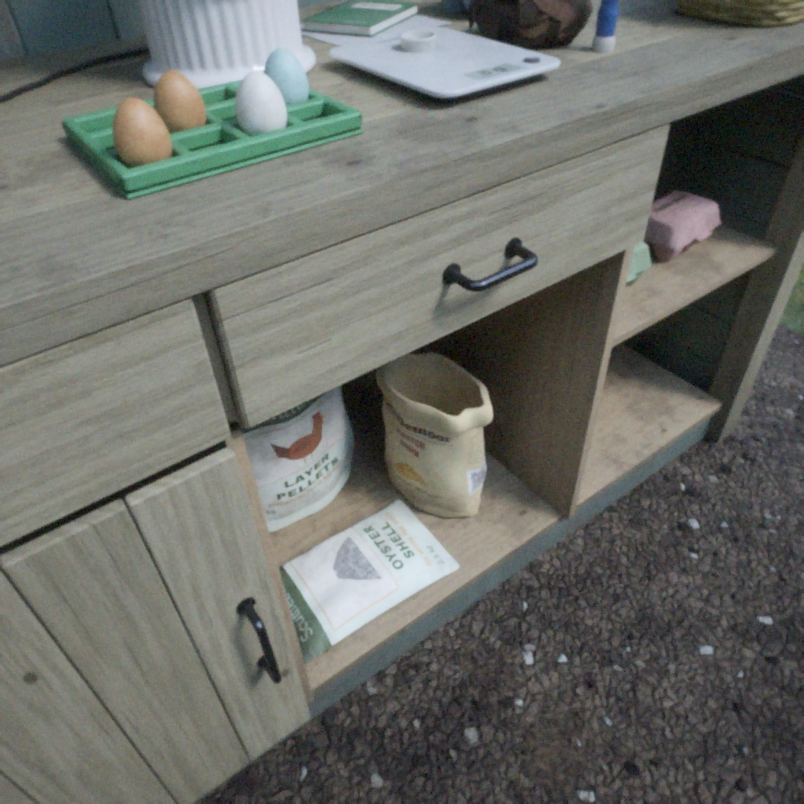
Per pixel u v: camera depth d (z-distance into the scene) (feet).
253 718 2.752
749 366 4.376
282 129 1.820
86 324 1.426
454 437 3.484
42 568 1.702
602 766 3.224
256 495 2.154
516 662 3.646
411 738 3.360
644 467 4.462
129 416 1.621
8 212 1.624
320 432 3.654
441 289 2.064
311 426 3.578
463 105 2.130
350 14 2.962
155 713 2.322
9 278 1.381
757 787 3.147
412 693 3.533
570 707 3.454
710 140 4.083
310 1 3.363
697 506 4.426
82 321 1.417
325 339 1.879
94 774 2.294
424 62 2.308
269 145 1.801
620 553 4.163
